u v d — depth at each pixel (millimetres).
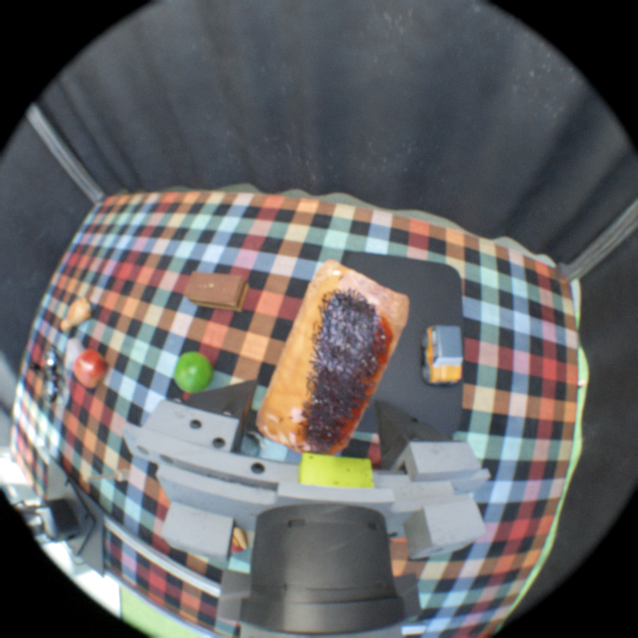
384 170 406
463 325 397
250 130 376
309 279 446
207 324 428
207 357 407
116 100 290
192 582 242
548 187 302
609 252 275
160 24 153
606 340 286
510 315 399
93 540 246
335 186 498
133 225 544
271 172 471
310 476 86
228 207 525
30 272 434
